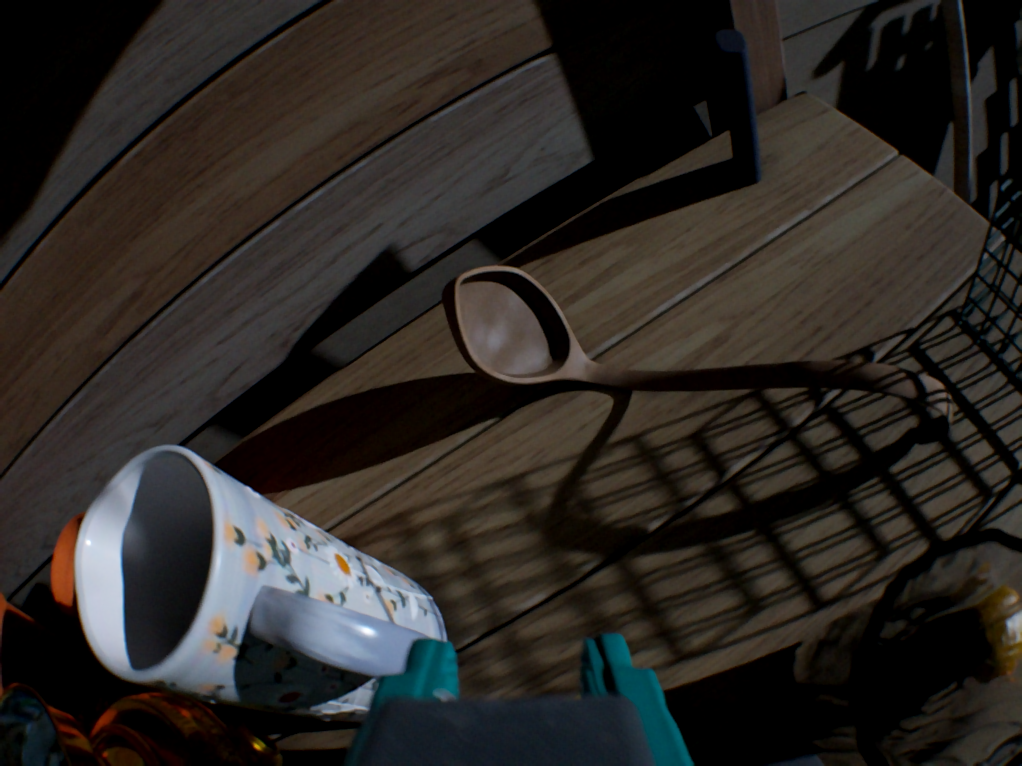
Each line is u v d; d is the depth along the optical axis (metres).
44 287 0.343
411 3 0.345
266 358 0.501
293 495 0.443
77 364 0.401
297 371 0.572
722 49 0.353
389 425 0.446
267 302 0.464
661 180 0.482
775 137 0.468
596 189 0.582
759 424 0.355
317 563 0.249
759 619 0.299
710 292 0.413
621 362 0.409
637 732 0.058
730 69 0.361
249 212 0.402
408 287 0.567
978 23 0.617
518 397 0.422
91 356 0.405
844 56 0.581
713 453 0.357
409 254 0.499
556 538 0.363
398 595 0.312
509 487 0.390
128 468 0.229
